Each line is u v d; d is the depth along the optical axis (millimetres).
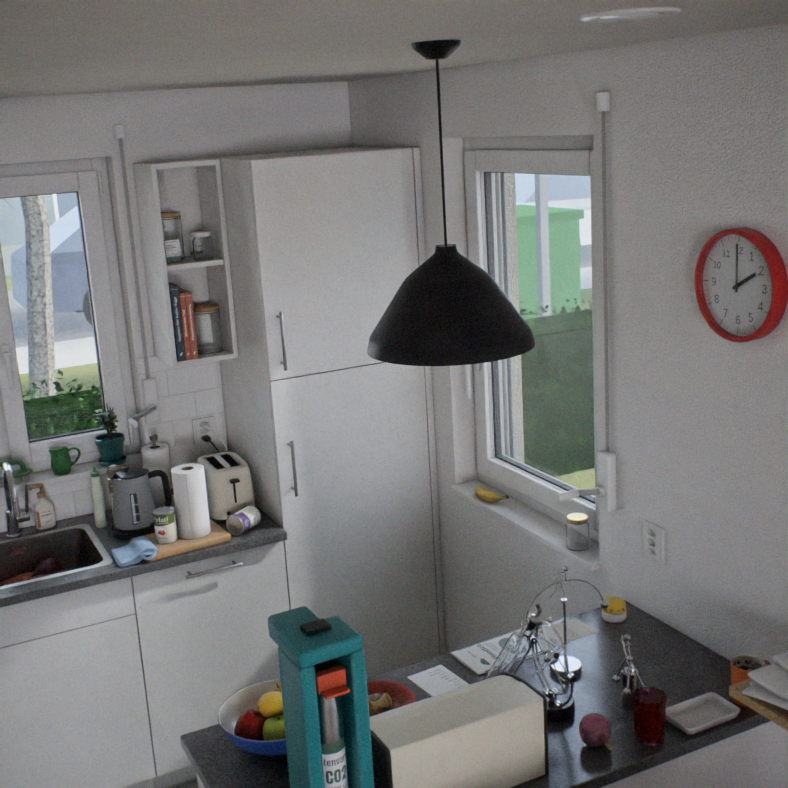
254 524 3839
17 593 3429
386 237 3810
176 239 3881
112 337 4096
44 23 1349
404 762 2153
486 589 3884
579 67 2932
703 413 2706
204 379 4207
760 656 2660
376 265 3813
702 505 2764
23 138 3759
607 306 2988
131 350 4124
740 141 2451
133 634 3662
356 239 3759
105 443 4055
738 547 2669
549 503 3547
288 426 3776
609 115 2850
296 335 3726
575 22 1884
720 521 2713
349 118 4285
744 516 2633
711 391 2667
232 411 4173
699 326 2669
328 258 3726
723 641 2775
